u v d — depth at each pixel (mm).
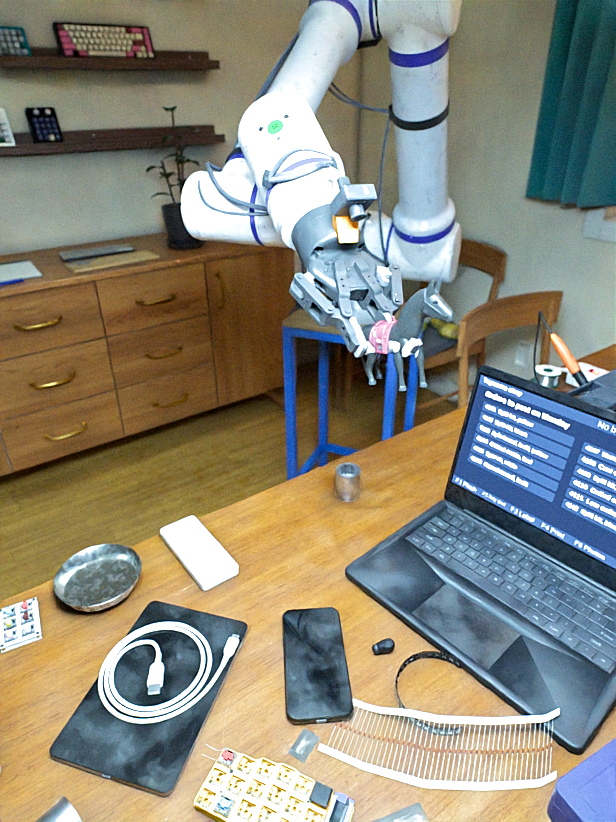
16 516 2033
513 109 2071
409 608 699
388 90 2525
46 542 1915
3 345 1793
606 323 2014
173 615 700
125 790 534
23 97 1941
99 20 1979
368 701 608
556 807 498
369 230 1535
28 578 1775
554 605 702
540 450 759
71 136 2057
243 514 876
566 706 589
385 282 648
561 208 2029
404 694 615
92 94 2053
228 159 879
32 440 1968
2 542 1917
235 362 2325
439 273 1508
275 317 2351
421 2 1014
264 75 2382
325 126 2638
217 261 2101
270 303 2309
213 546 810
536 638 660
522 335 2315
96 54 1957
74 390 1983
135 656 651
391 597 714
